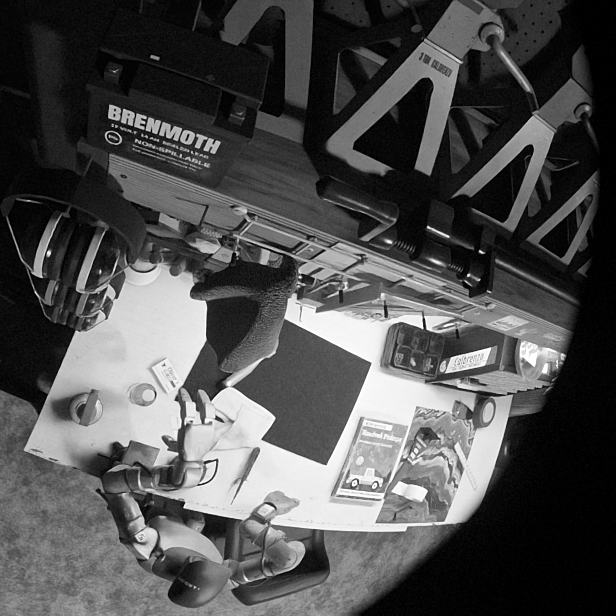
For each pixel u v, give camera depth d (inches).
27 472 74.34
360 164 19.75
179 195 21.31
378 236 17.18
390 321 50.25
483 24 12.57
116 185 23.02
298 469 43.46
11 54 48.99
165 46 16.53
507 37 17.60
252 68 16.15
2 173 80.89
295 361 49.13
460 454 40.05
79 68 40.04
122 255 52.75
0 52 49.42
